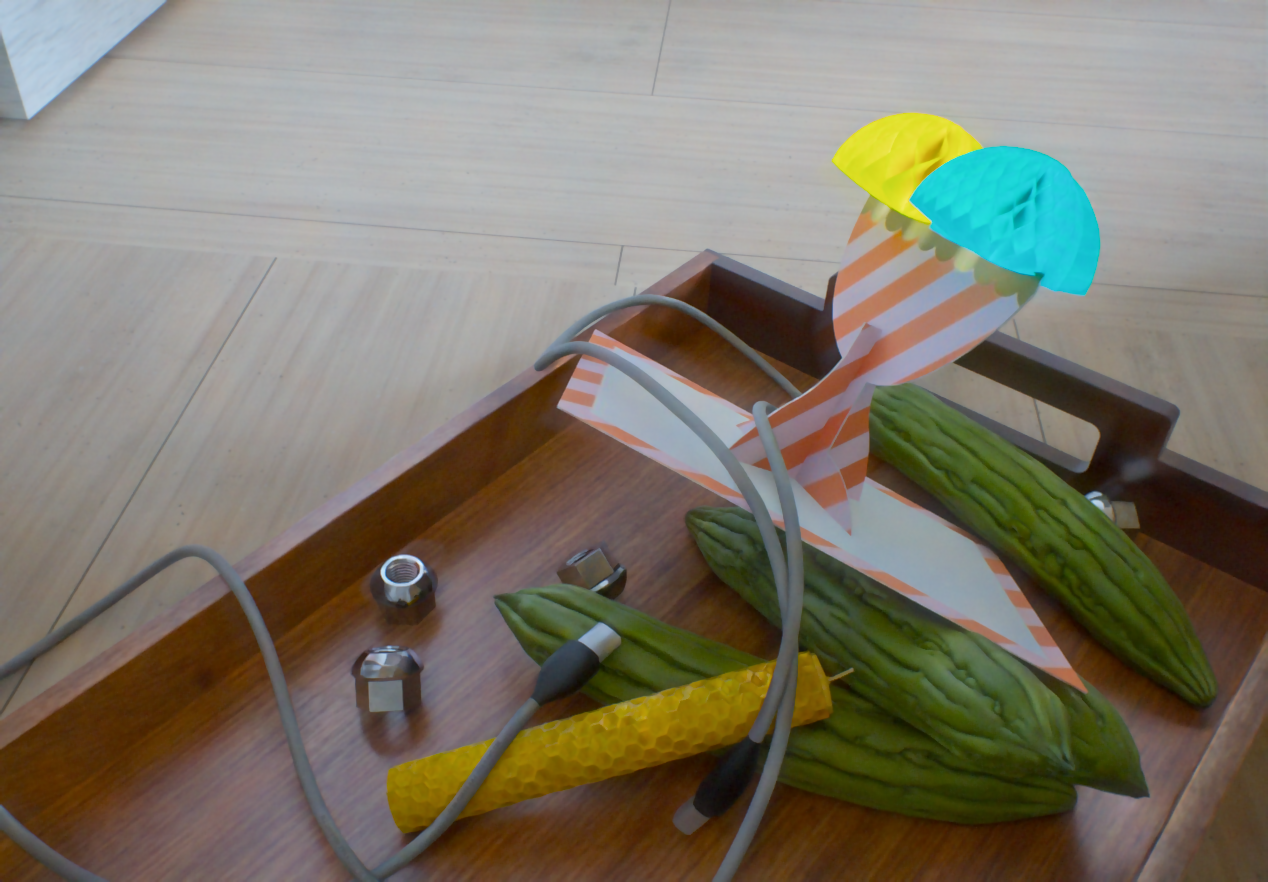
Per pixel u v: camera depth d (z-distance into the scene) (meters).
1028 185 0.336
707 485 0.349
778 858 0.371
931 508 0.491
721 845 0.374
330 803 0.382
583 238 0.663
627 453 0.514
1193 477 0.455
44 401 0.547
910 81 0.829
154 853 0.368
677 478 0.502
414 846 0.357
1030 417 0.551
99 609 0.443
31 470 0.512
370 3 0.920
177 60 0.833
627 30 0.888
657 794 0.387
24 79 0.734
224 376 0.563
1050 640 0.387
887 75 0.835
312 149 0.737
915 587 0.363
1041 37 0.892
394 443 0.529
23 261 0.636
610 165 0.728
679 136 0.759
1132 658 0.419
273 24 0.885
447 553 0.467
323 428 0.536
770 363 0.565
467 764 0.363
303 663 0.425
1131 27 0.910
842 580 0.397
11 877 0.361
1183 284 0.639
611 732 0.357
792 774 0.373
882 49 0.870
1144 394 0.460
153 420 0.538
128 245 0.649
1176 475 0.459
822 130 0.769
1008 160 0.341
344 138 0.749
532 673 0.423
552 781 0.359
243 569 0.409
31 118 0.762
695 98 0.802
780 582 0.341
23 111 0.739
